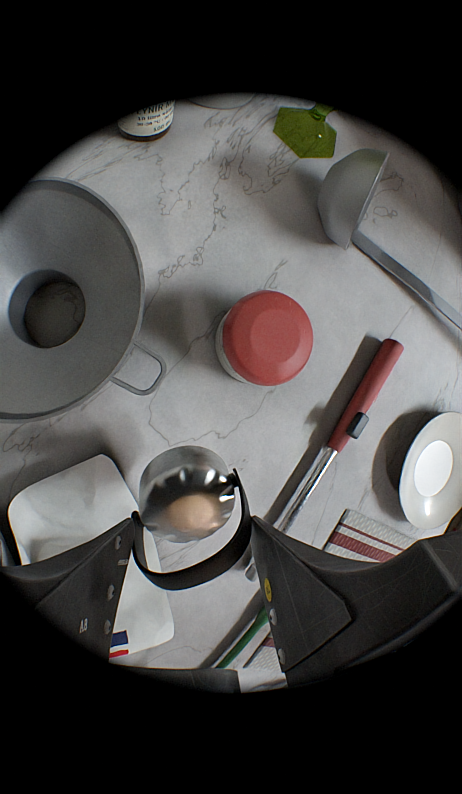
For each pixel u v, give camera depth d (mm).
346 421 236
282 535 103
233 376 209
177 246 201
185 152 196
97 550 81
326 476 251
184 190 199
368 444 261
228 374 219
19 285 158
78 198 134
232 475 156
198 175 200
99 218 141
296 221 225
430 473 283
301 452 242
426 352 274
